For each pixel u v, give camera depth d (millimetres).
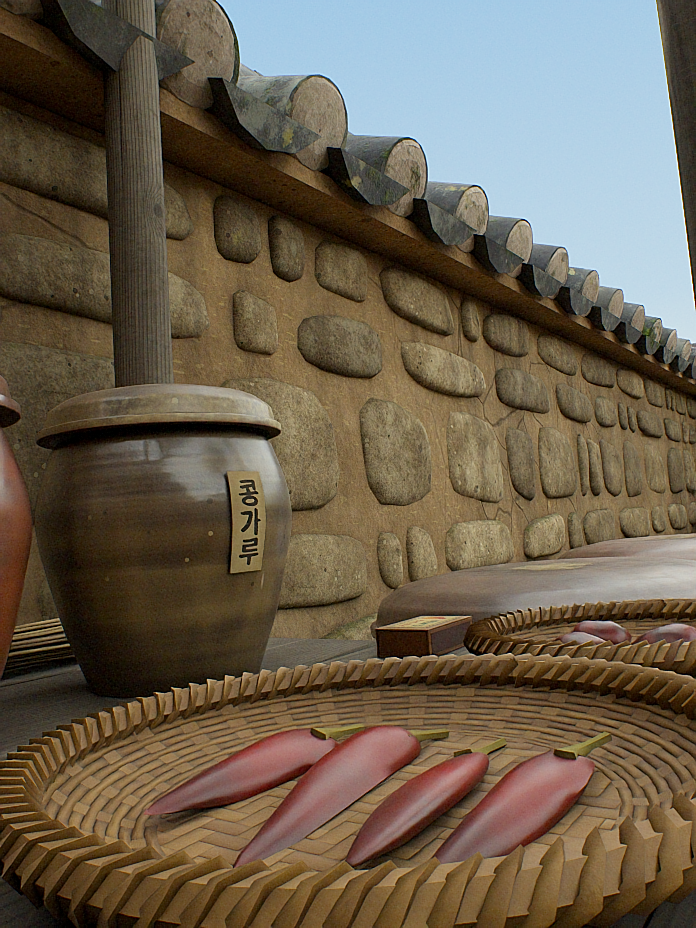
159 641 427
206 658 438
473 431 1630
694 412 3581
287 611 1102
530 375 1925
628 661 313
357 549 1232
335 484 1206
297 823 202
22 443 769
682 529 3197
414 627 506
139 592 421
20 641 545
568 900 124
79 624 437
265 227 1153
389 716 309
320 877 126
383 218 1280
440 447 1529
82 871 140
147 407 429
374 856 173
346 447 1265
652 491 2852
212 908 127
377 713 311
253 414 465
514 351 1861
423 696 317
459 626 526
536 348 2021
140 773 253
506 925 122
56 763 224
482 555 1603
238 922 123
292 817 204
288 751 256
